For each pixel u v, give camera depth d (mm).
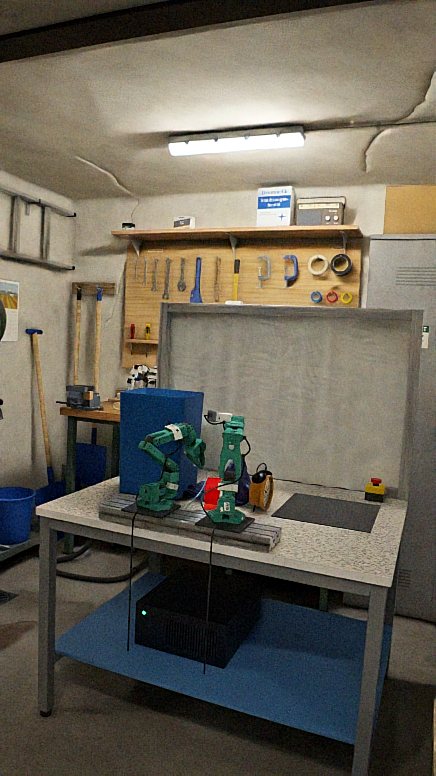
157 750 1701
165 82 1947
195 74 1877
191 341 2457
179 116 2249
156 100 2103
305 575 1453
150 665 1779
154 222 3559
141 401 1925
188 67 1831
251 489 1850
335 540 1612
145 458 1940
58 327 3750
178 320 2469
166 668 1768
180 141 2448
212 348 2419
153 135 2478
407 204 2622
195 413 2018
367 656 1401
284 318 2295
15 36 1184
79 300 3706
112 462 3680
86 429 3835
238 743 1753
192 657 1822
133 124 2360
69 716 1833
